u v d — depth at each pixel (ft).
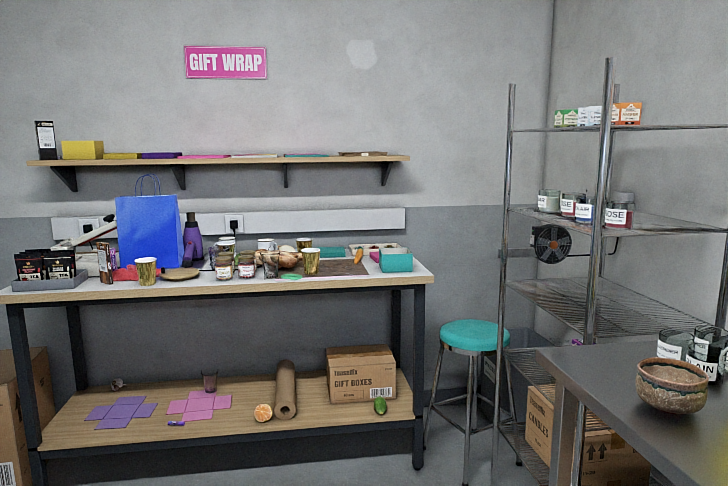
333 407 7.406
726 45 4.939
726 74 4.951
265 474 7.298
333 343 8.653
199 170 7.805
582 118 5.136
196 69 7.503
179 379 8.391
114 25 7.261
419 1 7.790
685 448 2.877
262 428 6.883
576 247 7.681
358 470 7.369
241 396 7.750
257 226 7.917
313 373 8.500
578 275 7.654
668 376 3.449
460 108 8.194
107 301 6.284
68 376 8.122
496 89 8.218
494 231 8.680
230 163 7.850
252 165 7.903
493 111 8.280
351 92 7.904
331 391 7.455
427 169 8.309
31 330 7.904
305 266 6.705
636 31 6.198
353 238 8.353
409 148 8.201
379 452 7.792
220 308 8.261
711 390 3.538
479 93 8.192
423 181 8.337
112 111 7.472
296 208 8.127
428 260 8.611
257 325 8.404
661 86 5.817
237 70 7.586
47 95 7.310
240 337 8.402
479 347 6.815
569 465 4.325
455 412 8.922
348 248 8.373
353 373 7.450
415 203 8.389
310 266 6.678
